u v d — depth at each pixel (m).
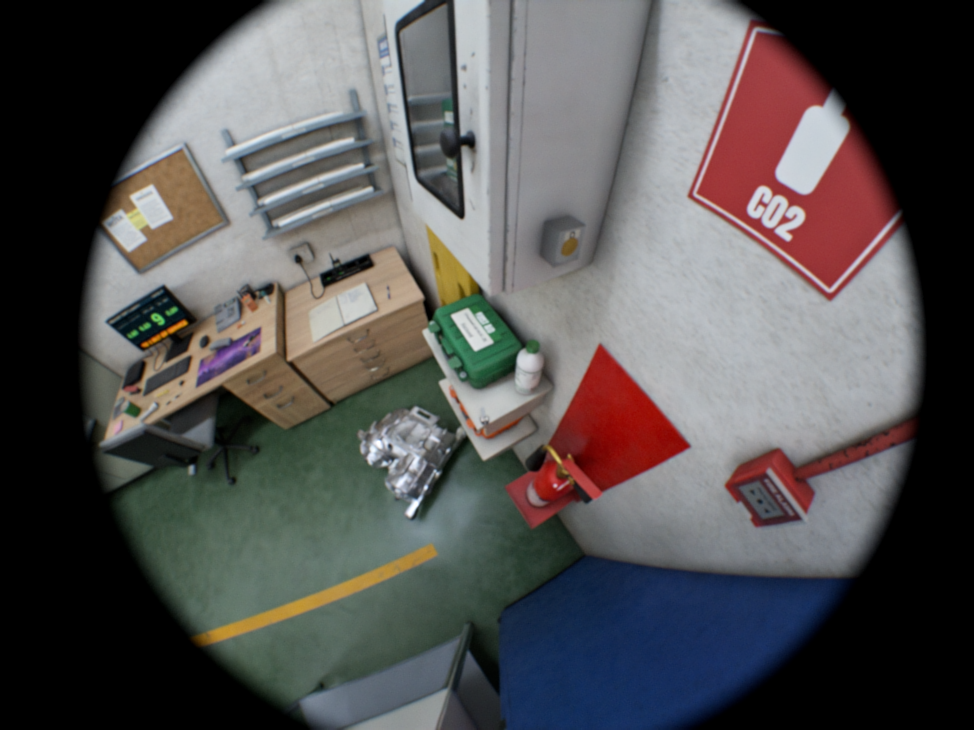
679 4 0.132
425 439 1.448
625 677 0.293
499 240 0.322
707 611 0.326
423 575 1.219
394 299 1.565
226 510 1.261
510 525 1.409
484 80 0.176
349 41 0.817
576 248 0.353
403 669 0.770
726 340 0.288
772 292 0.214
